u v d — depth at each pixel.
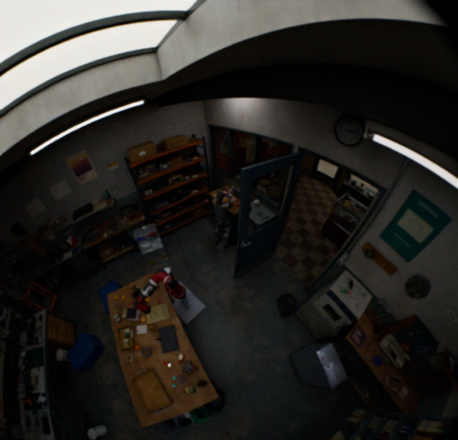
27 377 1.176
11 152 0.717
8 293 2.390
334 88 0.390
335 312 1.326
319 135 1.191
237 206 2.905
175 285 1.469
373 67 0.180
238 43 0.276
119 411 1.503
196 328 2.346
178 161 2.960
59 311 2.833
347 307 1.179
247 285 2.691
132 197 3.361
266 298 2.454
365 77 0.246
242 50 0.338
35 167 1.972
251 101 1.712
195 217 3.968
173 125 2.745
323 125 1.090
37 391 1.062
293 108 1.274
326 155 1.235
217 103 2.317
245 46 0.298
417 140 0.188
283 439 0.957
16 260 2.407
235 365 1.853
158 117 2.524
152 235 3.147
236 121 2.197
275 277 2.672
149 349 1.538
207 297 2.684
